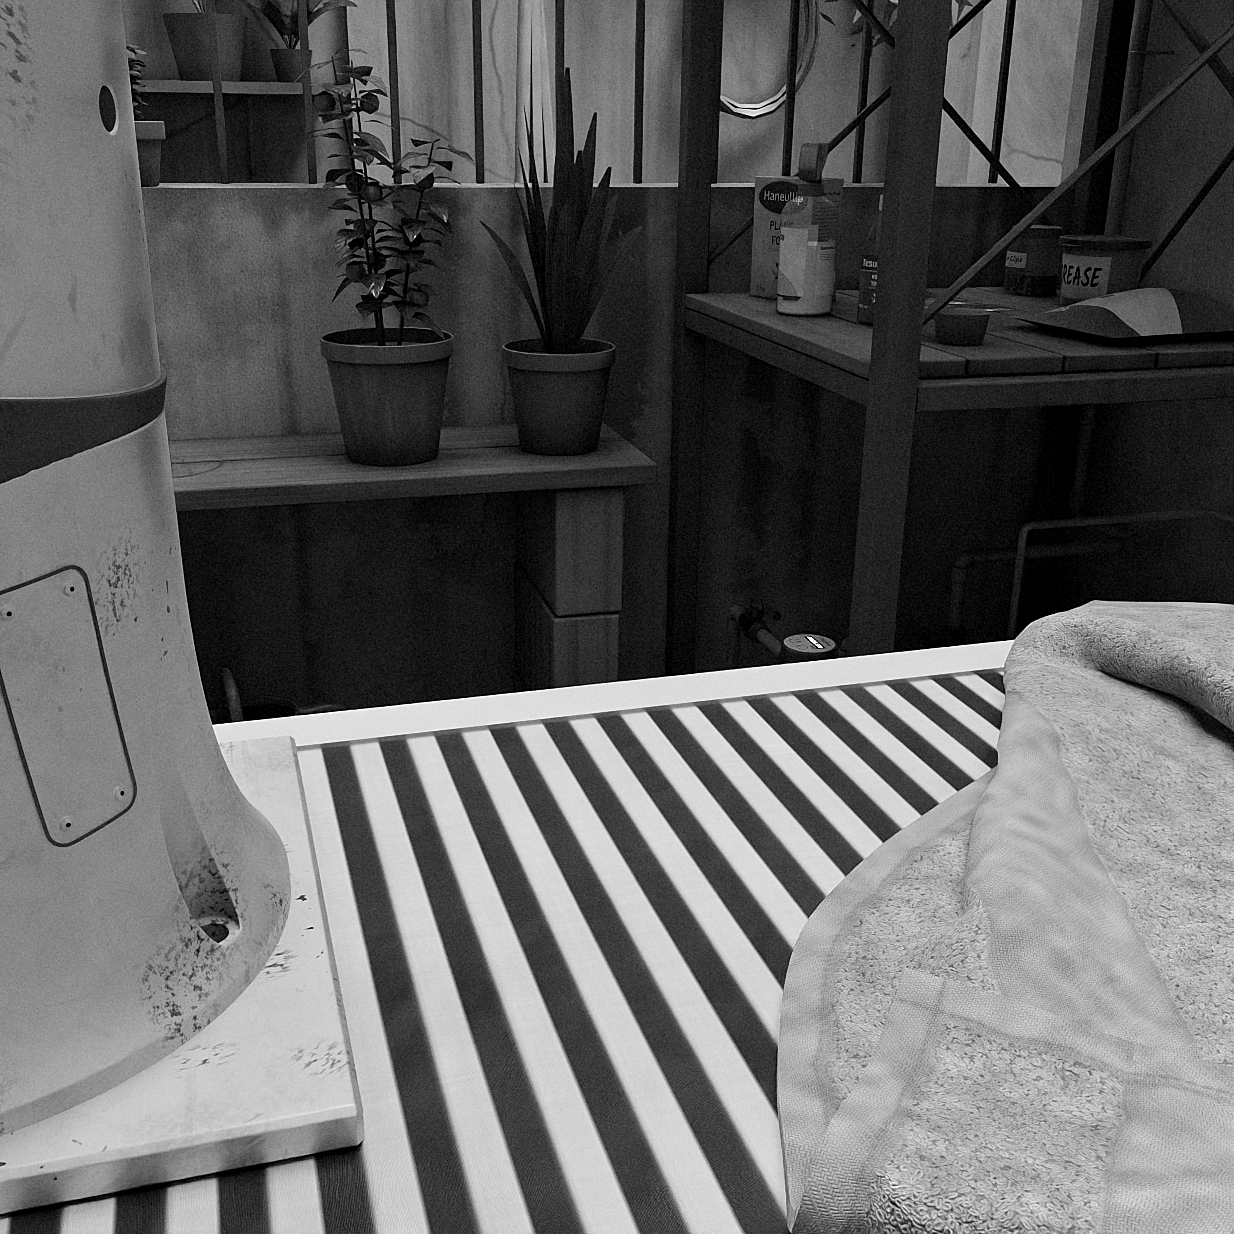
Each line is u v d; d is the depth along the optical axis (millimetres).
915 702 466
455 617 2195
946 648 523
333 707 1985
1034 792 366
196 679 302
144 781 274
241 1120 254
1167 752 409
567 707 467
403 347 1755
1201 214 2017
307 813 368
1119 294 1646
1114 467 2269
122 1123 252
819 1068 279
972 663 509
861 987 304
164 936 276
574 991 309
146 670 274
